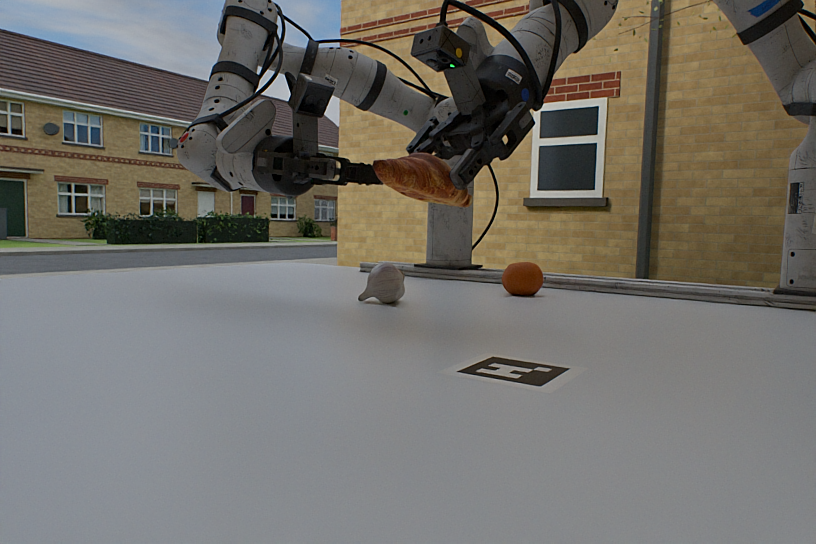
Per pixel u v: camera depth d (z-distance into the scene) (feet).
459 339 1.865
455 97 2.057
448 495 0.796
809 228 2.752
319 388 1.285
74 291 2.800
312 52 3.582
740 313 2.608
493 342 1.831
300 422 1.067
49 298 2.551
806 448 1.006
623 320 2.328
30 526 0.695
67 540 0.667
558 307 2.652
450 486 0.823
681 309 2.688
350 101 3.719
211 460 0.892
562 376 1.436
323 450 0.940
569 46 2.247
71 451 0.915
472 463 0.903
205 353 1.590
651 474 0.881
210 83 3.096
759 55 2.892
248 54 3.196
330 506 0.757
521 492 0.810
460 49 1.917
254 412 1.116
